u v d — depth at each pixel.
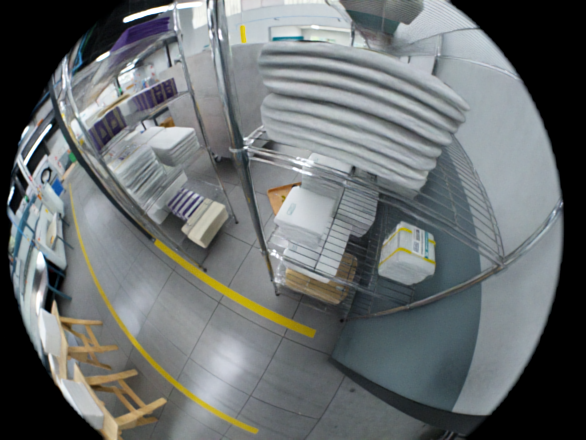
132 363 0.879
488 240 0.223
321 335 1.183
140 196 0.691
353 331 0.961
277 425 0.739
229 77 0.159
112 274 1.376
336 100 0.164
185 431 0.560
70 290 1.100
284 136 0.252
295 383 0.972
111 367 0.750
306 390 0.934
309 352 1.113
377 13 0.203
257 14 3.119
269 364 1.063
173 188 1.271
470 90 0.232
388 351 0.485
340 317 1.151
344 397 0.869
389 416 0.660
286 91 0.180
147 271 1.439
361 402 0.817
